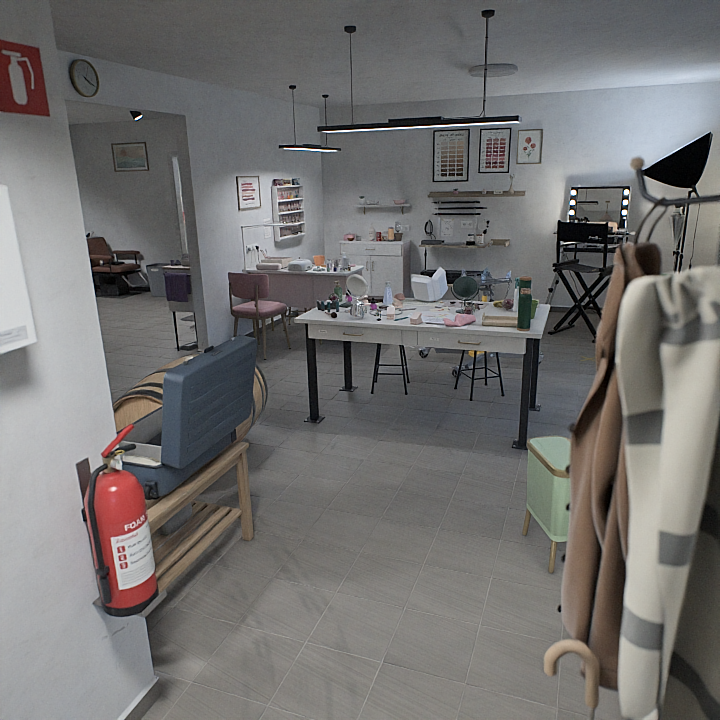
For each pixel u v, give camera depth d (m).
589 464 1.062
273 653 2.224
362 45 4.061
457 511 3.123
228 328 6.155
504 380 5.056
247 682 2.099
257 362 5.719
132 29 3.472
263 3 3.018
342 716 1.958
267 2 3.003
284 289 6.231
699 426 0.724
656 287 0.718
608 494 1.030
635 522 0.846
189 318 7.555
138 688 1.956
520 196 7.195
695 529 0.769
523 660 2.163
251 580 2.629
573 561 1.097
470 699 2.009
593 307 6.449
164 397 2.146
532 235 7.275
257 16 3.260
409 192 7.640
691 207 6.617
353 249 7.730
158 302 8.630
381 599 2.491
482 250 7.532
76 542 1.653
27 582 1.511
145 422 2.738
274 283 6.251
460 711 1.965
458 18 3.412
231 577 2.653
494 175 7.229
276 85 5.746
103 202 9.318
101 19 3.240
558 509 2.528
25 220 1.420
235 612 2.439
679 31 3.884
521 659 2.168
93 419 1.675
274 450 3.873
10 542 1.454
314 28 3.558
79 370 1.613
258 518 3.105
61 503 1.592
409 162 7.532
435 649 2.223
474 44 4.121
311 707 1.994
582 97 6.677
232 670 2.152
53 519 1.572
